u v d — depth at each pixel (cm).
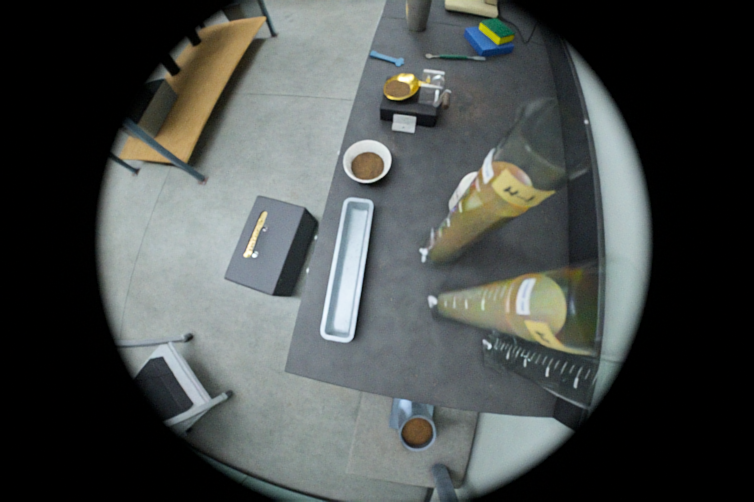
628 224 39.4
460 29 75.4
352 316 52.6
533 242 56.0
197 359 137.7
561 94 63.9
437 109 66.6
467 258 55.9
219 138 177.3
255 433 125.9
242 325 141.9
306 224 139.2
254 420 127.8
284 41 202.0
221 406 130.2
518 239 56.4
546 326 15.9
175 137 154.2
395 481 79.8
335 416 127.1
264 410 129.2
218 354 138.1
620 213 42.0
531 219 57.4
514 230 57.0
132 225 163.6
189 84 167.6
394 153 63.7
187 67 174.2
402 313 53.7
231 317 143.4
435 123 65.4
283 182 164.2
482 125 64.7
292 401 130.0
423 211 59.3
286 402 130.0
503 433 66.6
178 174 171.7
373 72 71.3
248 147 173.3
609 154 46.1
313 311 54.7
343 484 116.9
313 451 122.5
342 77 185.4
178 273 152.1
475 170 61.3
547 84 67.9
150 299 148.5
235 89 189.8
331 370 51.4
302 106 179.9
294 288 146.0
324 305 54.9
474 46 71.6
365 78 70.8
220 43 178.7
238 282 121.0
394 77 61.9
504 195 21.0
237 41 176.9
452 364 50.5
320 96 181.5
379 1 211.8
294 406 129.3
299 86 185.5
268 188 163.7
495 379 49.1
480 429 82.1
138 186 172.1
